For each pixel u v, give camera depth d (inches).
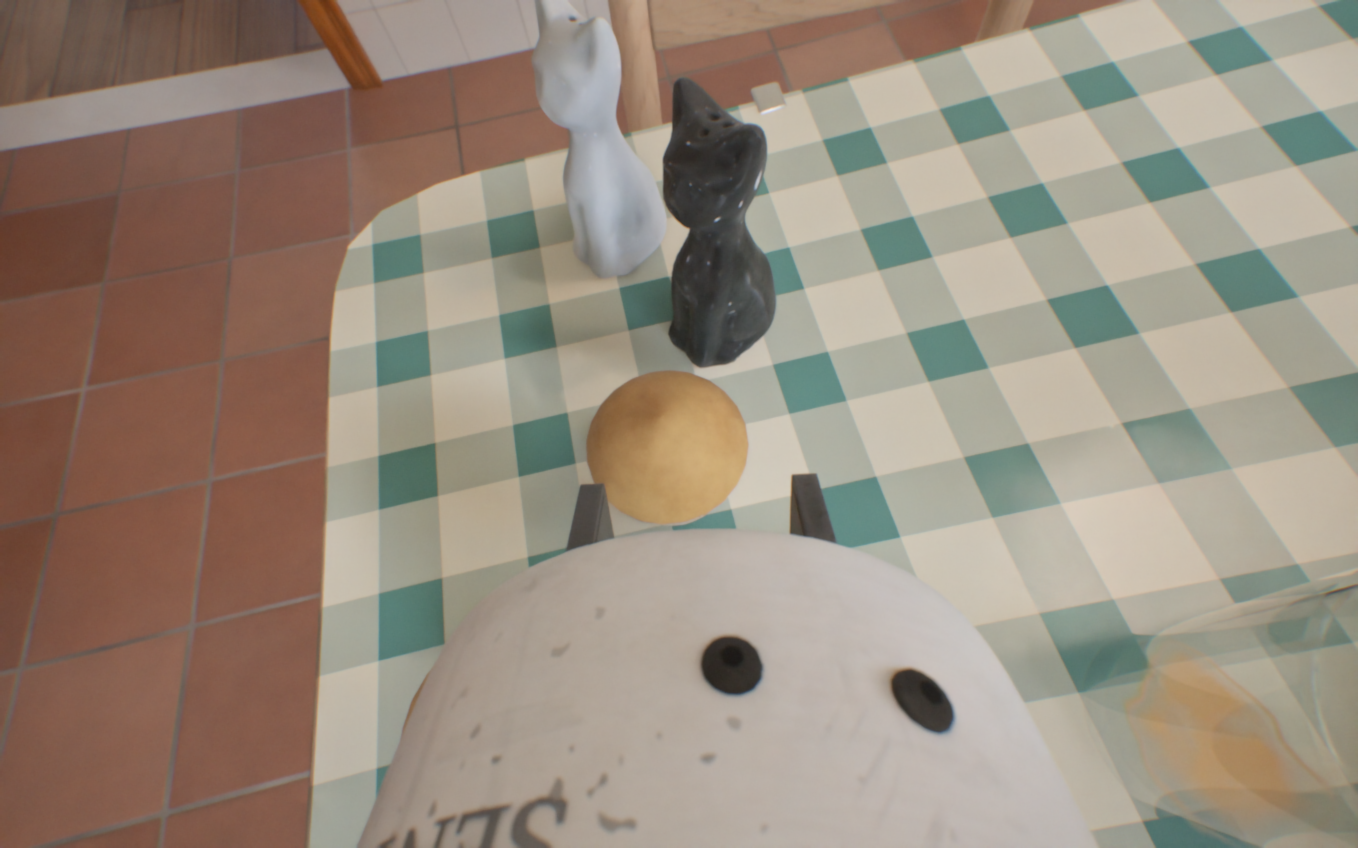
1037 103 12.53
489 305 11.88
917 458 9.84
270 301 50.45
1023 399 10.08
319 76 60.96
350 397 11.32
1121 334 10.38
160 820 36.02
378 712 9.09
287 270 51.62
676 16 20.88
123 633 40.53
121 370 48.90
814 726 2.09
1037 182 11.78
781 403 10.46
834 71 54.94
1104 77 12.61
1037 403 10.03
